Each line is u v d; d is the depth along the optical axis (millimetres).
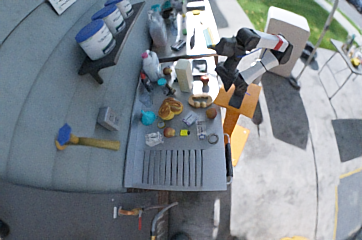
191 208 1405
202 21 1211
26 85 227
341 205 962
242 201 1338
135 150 830
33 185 235
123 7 464
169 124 855
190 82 860
